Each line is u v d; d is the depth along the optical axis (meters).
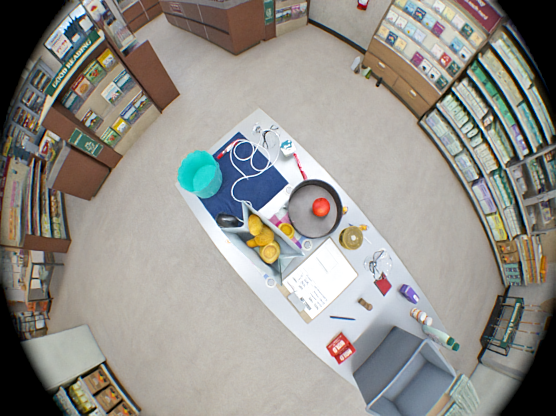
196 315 1.443
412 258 1.550
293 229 0.717
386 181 1.706
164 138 1.801
